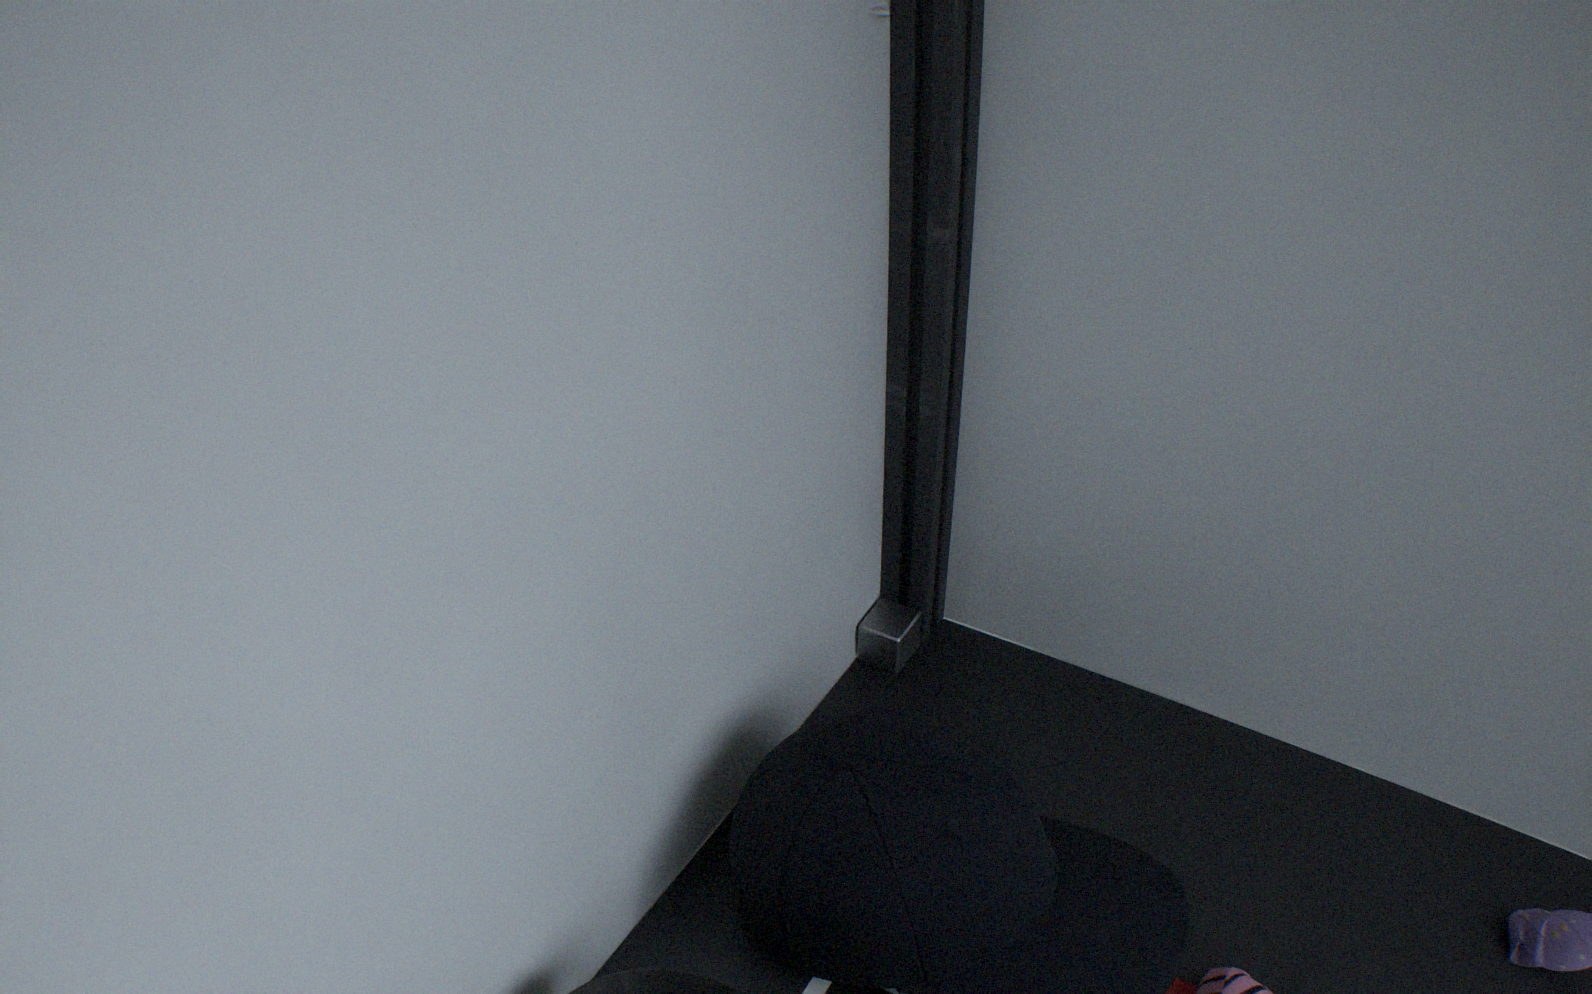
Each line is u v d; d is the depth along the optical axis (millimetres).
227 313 283
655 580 530
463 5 305
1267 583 647
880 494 739
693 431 510
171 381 276
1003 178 580
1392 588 595
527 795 502
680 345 474
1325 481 581
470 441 386
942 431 687
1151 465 645
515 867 516
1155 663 742
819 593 710
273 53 260
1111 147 532
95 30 218
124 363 262
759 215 488
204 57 245
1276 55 452
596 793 557
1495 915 593
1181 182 522
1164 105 501
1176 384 600
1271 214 505
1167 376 600
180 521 295
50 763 285
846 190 547
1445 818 651
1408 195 457
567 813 539
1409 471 545
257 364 298
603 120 378
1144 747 722
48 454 253
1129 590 716
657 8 376
